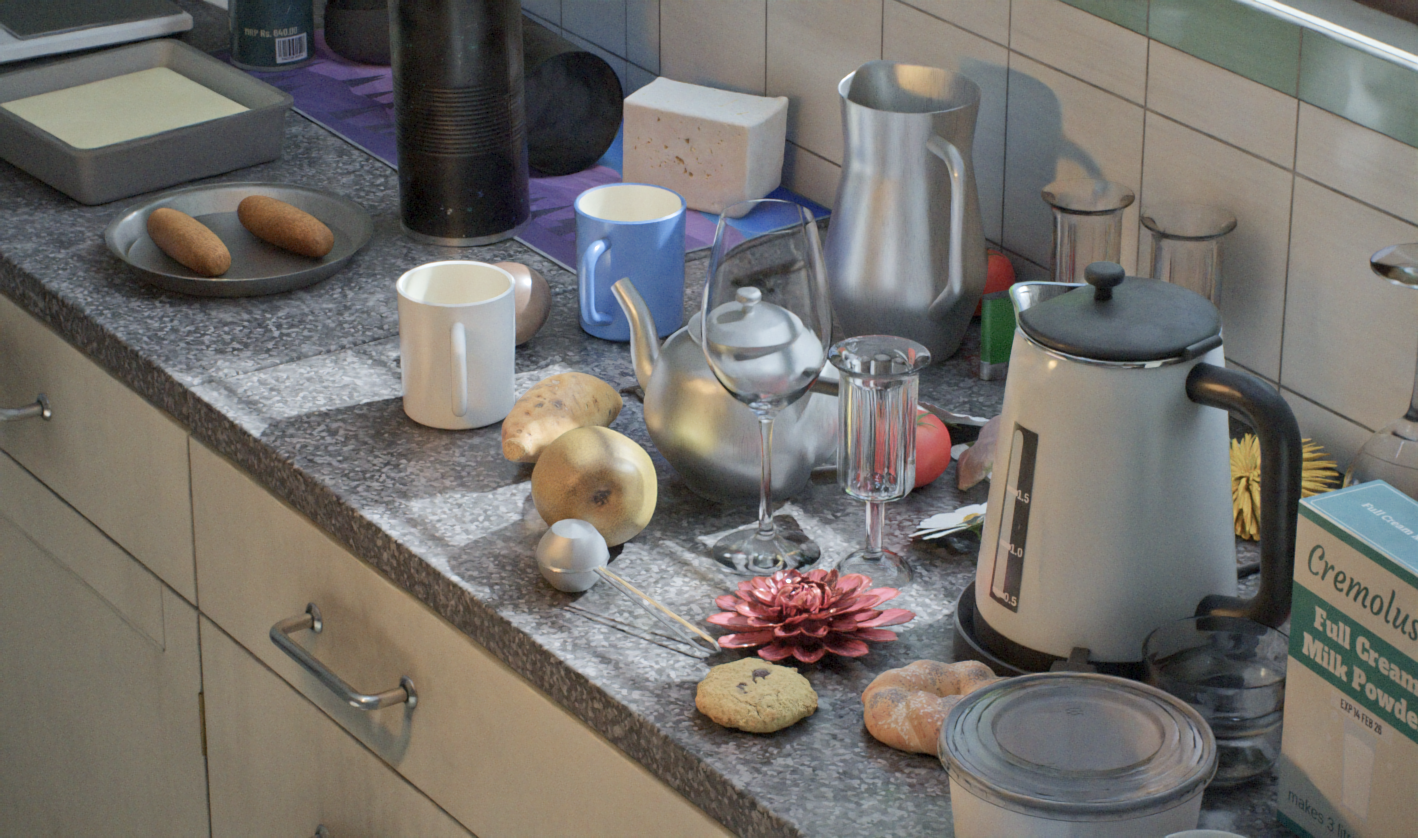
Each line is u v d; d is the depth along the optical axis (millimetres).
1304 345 2559
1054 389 2207
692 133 2958
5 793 3188
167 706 2858
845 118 2663
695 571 2422
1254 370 2608
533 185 3034
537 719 2355
